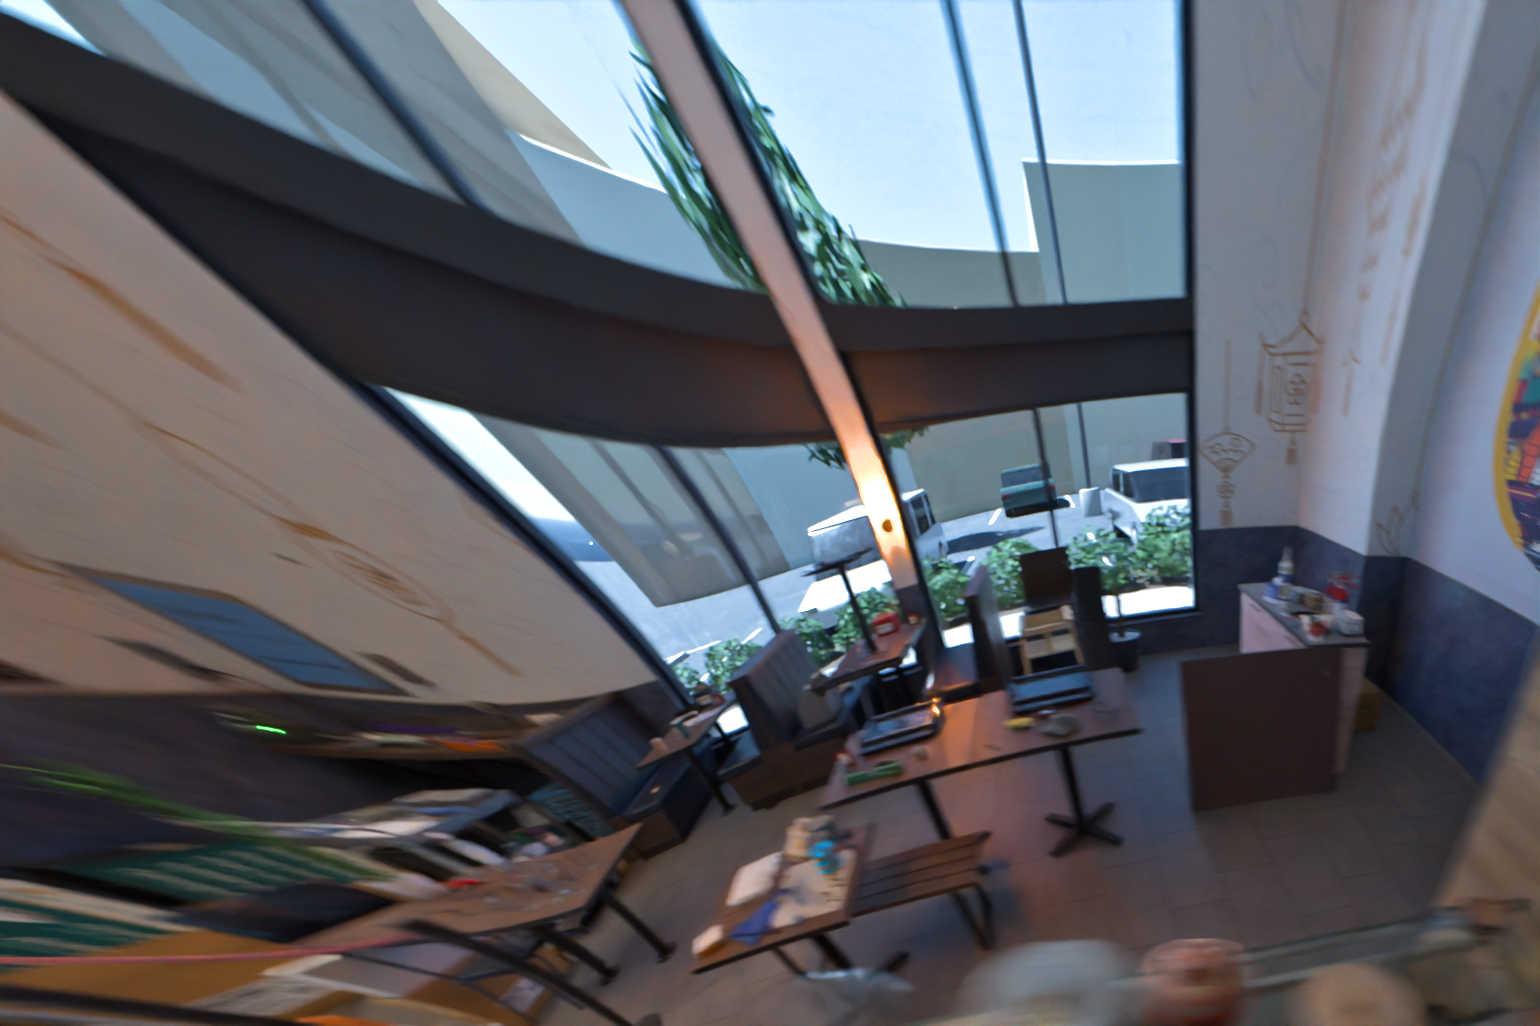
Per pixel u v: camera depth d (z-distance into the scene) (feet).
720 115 6.408
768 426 7.832
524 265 6.876
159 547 8.554
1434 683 10.510
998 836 9.817
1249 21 6.617
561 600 8.904
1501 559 7.316
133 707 8.791
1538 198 5.554
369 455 7.827
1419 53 5.941
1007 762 11.346
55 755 8.330
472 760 10.661
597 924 9.900
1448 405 6.979
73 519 8.436
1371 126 6.614
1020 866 9.279
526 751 8.376
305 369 7.432
